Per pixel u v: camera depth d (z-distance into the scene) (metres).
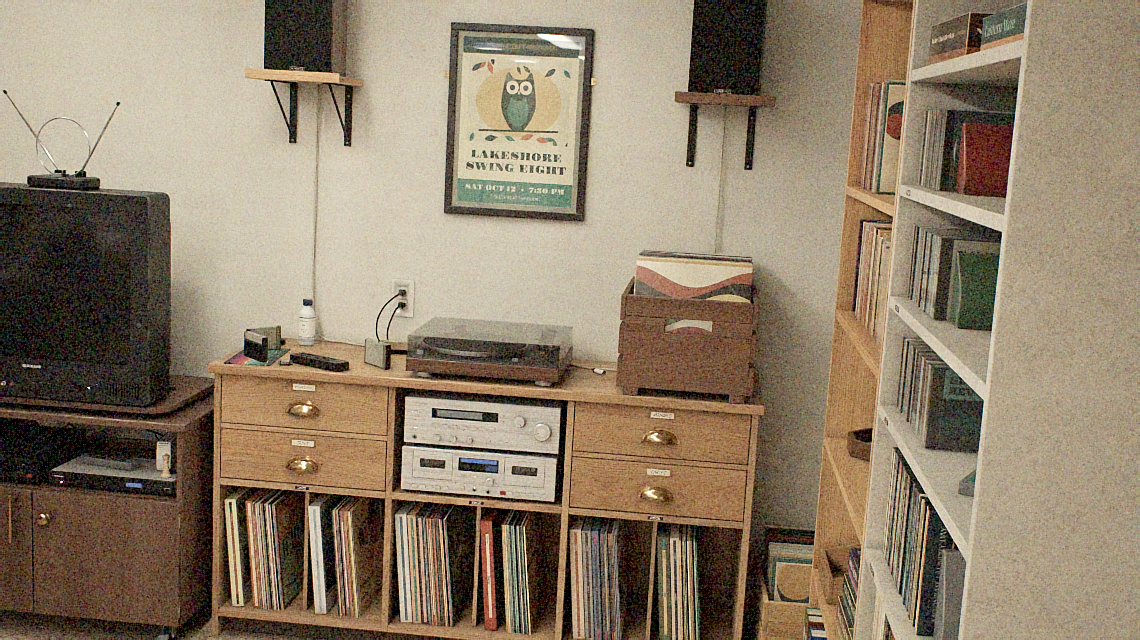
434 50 3.739
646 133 3.711
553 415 3.430
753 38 3.386
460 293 3.842
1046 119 1.346
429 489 3.493
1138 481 1.393
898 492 2.084
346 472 3.503
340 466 3.502
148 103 3.855
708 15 3.398
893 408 2.162
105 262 3.354
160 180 3.888
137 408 3.416
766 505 3.842
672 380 3.345
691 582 3.481
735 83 3.412
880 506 2.220
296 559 3.740
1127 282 1.363
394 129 3.787
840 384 3.007
